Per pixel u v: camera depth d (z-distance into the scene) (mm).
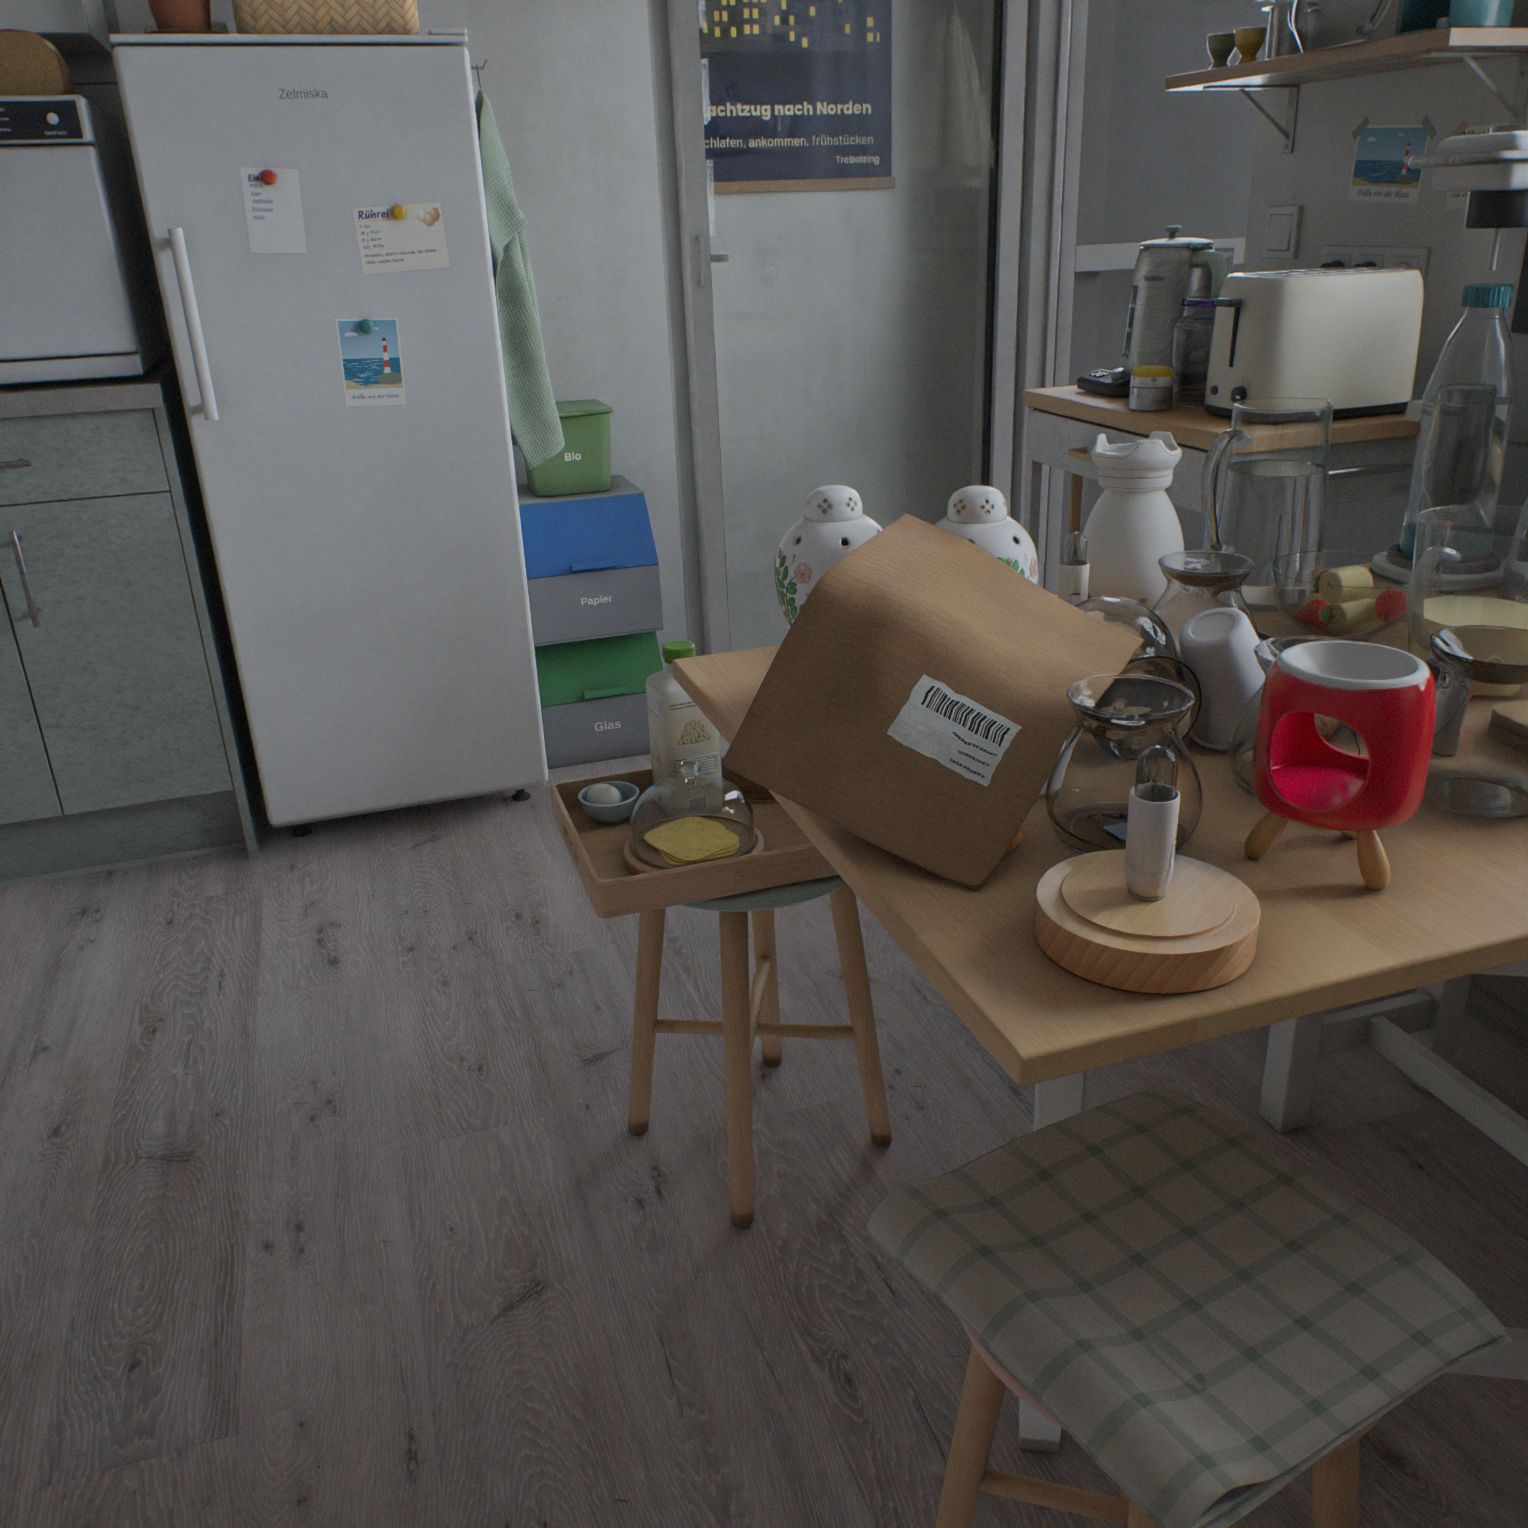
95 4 2378
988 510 1033
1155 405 1940
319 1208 1668
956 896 820
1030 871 846
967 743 870
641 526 2887
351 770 2576
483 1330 1476
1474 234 1853
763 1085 1871
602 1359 1433
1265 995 707
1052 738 870
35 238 2116
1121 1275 914
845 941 1619
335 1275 1561
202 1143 1795
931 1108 1811
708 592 3050
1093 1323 865
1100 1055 681
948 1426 1339
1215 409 1870
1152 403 1940
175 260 2121
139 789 2480
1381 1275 900
